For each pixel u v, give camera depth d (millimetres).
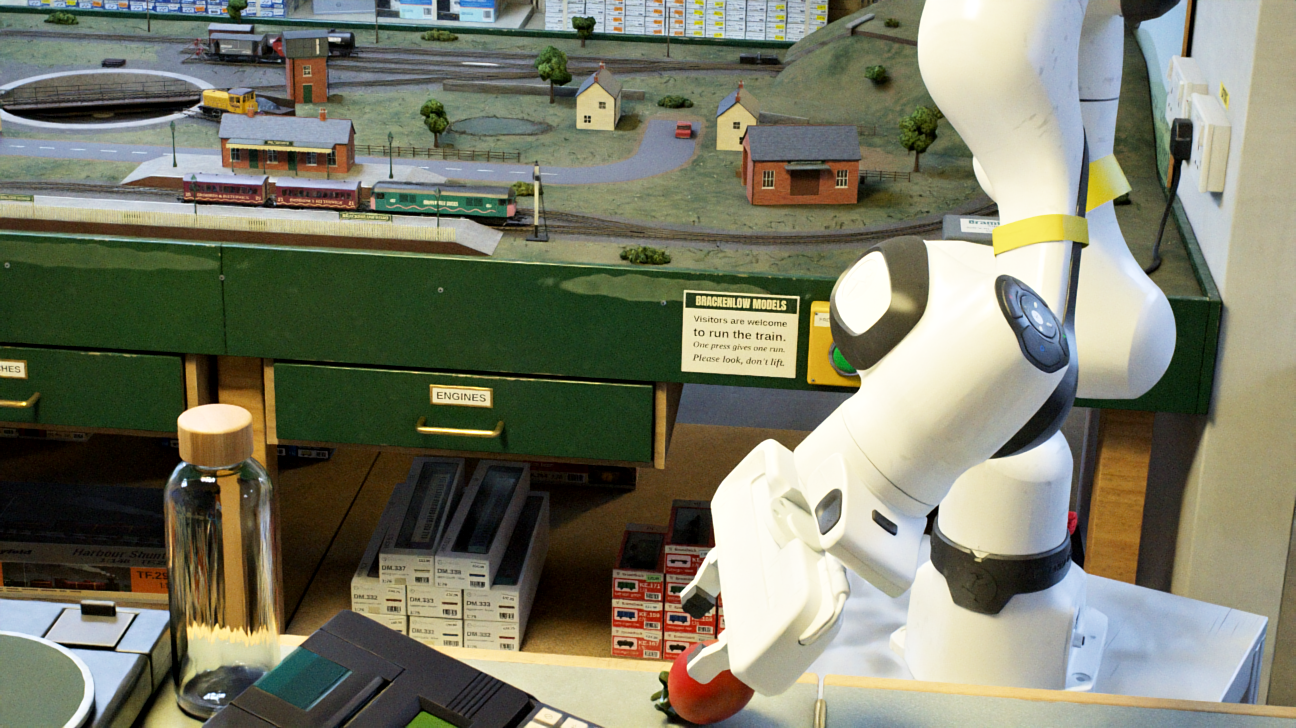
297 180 2840
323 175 2980
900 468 1358
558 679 1608
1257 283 2606
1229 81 2655
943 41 1514
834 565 1366
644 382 2731
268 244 2754
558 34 3819
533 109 3381
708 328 2682
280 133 2985
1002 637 1881
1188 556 2751
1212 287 2649
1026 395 1337
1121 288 1760
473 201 2812
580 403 2738
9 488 3431
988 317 1332
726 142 3191
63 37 3741
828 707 1580
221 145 2995
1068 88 1518
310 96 3384
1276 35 2500
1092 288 1757
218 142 3174
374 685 1463
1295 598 3738
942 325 1353
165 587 3204
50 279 2753
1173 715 1580
